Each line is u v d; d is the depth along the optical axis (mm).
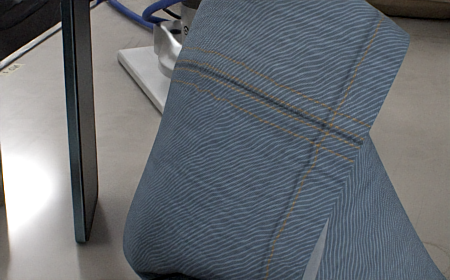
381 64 423
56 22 1963
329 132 418
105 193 708
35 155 766
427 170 740
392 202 480
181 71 477
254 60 438
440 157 761
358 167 466
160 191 463
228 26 454
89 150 657
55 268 615
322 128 419
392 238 470
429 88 894
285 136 424
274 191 420
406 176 732
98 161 756
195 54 469
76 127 607
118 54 952
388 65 423
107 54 977
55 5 1939
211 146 442
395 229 474
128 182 724
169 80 879
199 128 451
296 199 416
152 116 835
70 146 611
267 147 426
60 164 751
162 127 485
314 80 425
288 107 425
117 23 1068
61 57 970
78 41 603
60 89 892
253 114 432
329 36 427
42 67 945
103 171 740
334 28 428
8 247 638
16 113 842
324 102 422
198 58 465
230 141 436
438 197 701
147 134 802
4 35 1866
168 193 456
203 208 436
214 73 452
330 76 424
